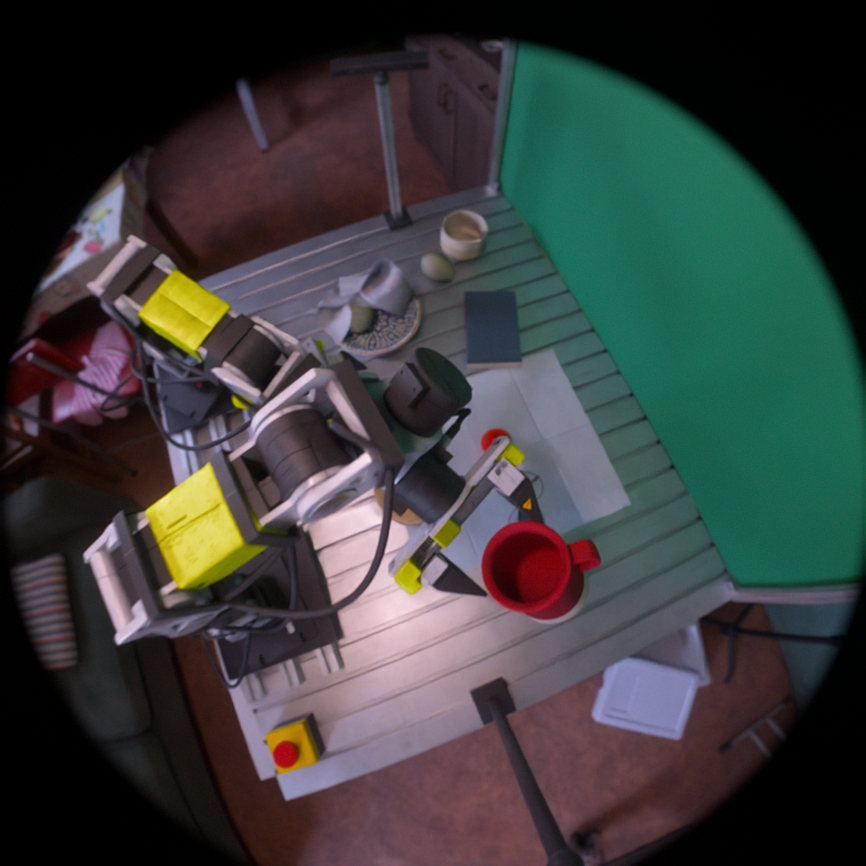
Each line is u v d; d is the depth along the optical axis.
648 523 0.700
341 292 0.764
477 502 0.353
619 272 0.662
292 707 0.623
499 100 0.713
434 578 0.340
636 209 0.559
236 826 1.221
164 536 0.256
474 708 0.622
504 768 1.287
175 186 2.068
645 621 0.655
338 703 0.626
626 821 1.219
